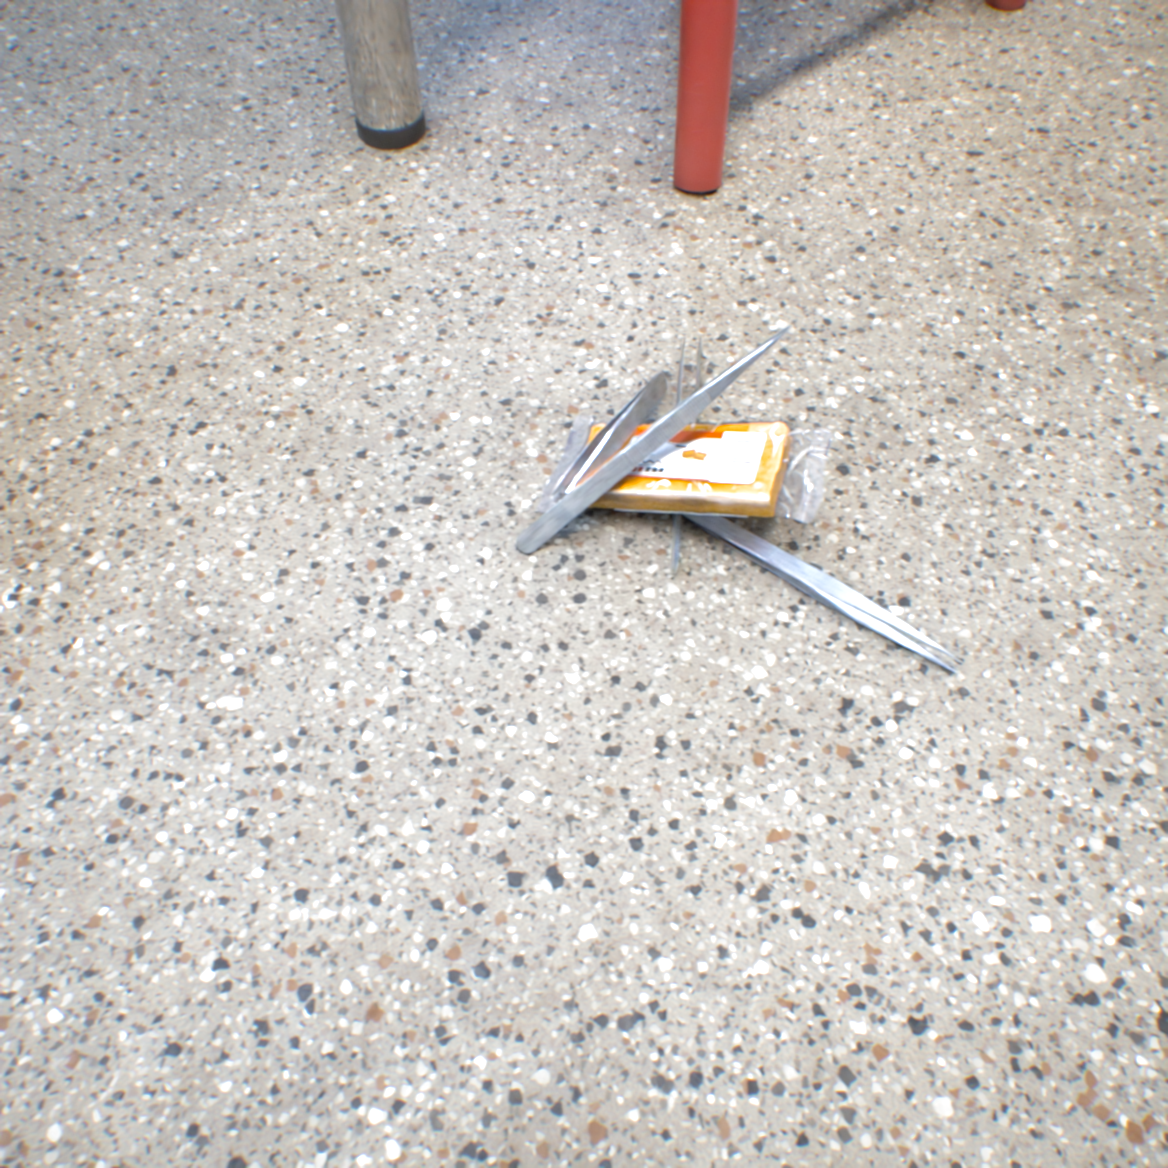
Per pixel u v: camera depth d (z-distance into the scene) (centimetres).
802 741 39.3
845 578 43.7
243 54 69.1
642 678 40.9
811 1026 33.4
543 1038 33.2
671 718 39.9
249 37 70.4
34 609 43.1
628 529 45.3
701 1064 32.7
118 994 34.1
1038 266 55.5
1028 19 70.9
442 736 39.5
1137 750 38.9
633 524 45.4
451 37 70.1
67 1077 32.7
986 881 36.1
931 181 60.1
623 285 54.9
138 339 52.7
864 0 72.6
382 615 42.8
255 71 67.8
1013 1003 33.7
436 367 51.3
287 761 39.0
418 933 35.2
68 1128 31.8
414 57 59.8
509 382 50.7
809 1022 33.4
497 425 49.0
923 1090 32.2
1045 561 44.1
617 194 59.6
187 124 64.2
